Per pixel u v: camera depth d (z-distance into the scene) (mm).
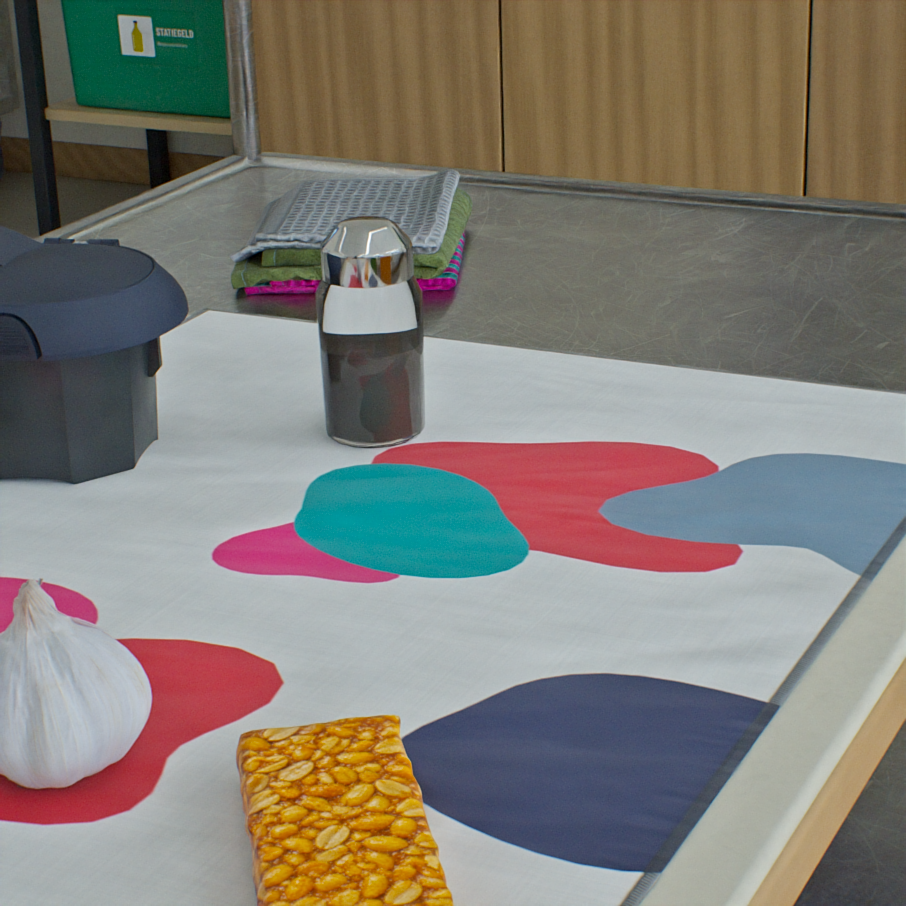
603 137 3150
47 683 564
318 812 538
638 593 687
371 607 683
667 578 697
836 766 590
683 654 646
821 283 1543
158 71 3771
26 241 817
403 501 764
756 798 569
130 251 816
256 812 540
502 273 1593
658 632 660
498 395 864
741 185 3082
